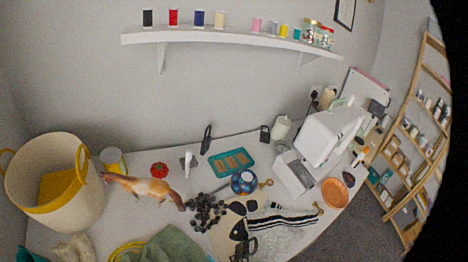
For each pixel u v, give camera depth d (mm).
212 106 621
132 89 496
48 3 272
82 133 525
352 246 490
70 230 278
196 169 564
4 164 263
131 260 252
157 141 643
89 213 320
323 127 336
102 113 509
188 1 394
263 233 343
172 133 641
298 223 347
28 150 340
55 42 340
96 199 356
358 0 492
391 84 778
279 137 669
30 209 186
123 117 541
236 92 616
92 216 331
